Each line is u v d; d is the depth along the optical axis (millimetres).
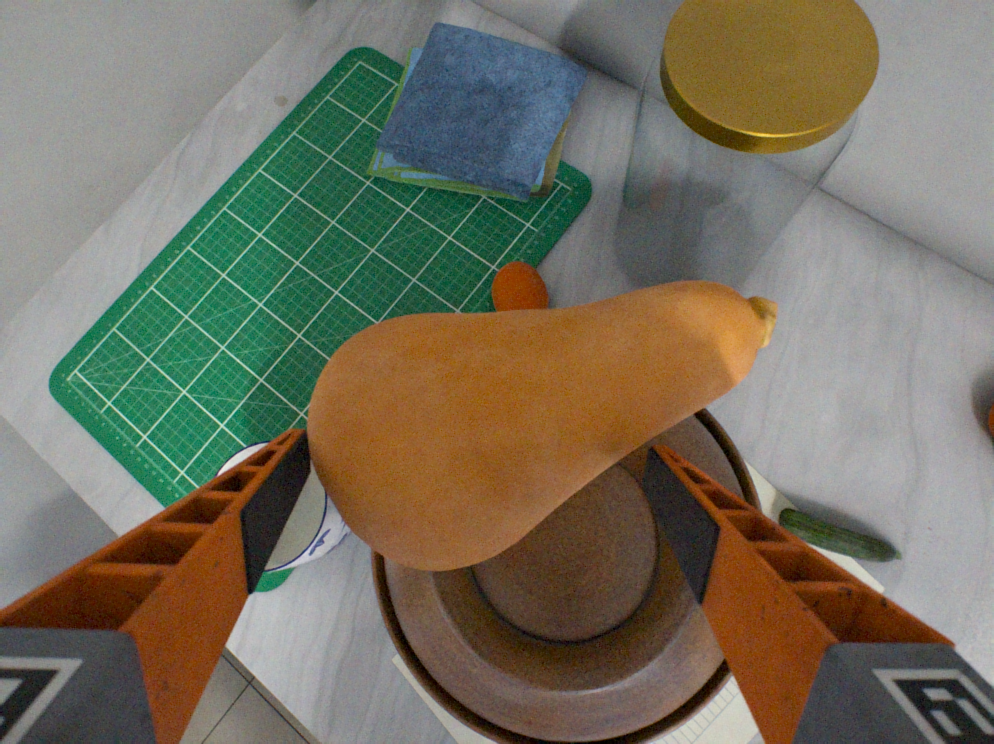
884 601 87
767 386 440
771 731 88
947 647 77
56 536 956
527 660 285
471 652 281
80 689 61
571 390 126
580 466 132
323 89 552
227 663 1253
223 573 96
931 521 404
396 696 410
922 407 424
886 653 75
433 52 518
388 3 575
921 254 454
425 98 501
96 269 529
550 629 307
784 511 405
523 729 312
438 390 120
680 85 280
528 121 484
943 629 386
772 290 459
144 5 593
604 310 136
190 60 668
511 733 328
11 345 517
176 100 683
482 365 125
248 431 469
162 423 479
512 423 122
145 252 528
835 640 77
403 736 403
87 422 486
